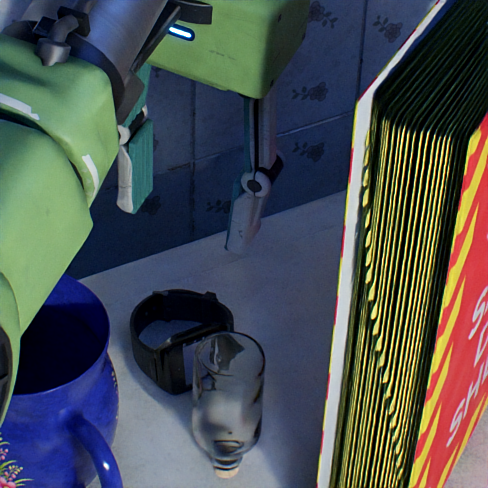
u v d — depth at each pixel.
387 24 1.125
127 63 0.540
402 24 1.133
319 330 0.895
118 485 0.690
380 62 1.145
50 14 0.526
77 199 0.497
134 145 0.776
